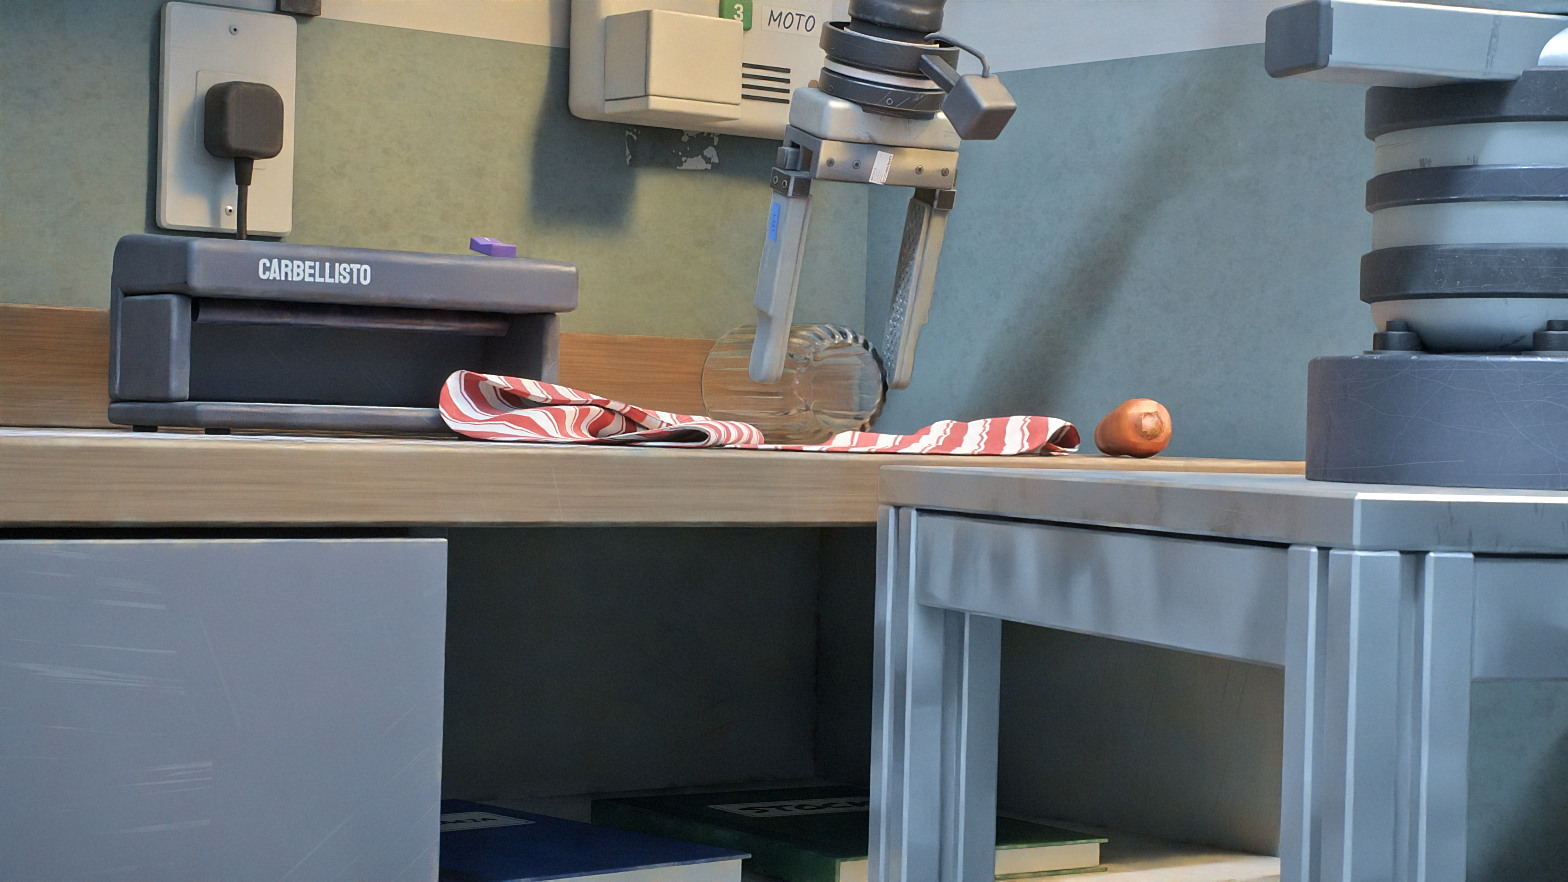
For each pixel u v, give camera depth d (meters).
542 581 1.636
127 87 1.479
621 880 1.256
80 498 0.983
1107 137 1.634
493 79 1.618
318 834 1.045
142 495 0.997
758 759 1.736
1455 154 1.028
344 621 1.050
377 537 1.066
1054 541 1.031
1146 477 1.038
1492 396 0.996
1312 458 1.069
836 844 1.366
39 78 1.449
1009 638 1.633
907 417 1.760
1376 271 1.059
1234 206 1.560
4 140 1.439
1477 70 1.004
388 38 1.575
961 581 1.110
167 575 1.006
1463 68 1.003
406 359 1.428
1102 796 1.575
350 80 1.561
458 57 1.603
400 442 1.113
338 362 1.407
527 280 1.377
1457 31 1.002
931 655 1.157
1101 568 0.994
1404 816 0.846
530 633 1.631
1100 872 1.410
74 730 0.985
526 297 1.377
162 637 1.005
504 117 1.623
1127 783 1.560
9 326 1.423
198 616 1.013
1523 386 0.992
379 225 1.574
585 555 1.654
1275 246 1.537
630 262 1.679
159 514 1.001
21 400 1.428
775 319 1.470
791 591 1.750
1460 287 1.022
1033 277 1.678
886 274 1.777
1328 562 0.856
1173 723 1.535
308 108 1.545
